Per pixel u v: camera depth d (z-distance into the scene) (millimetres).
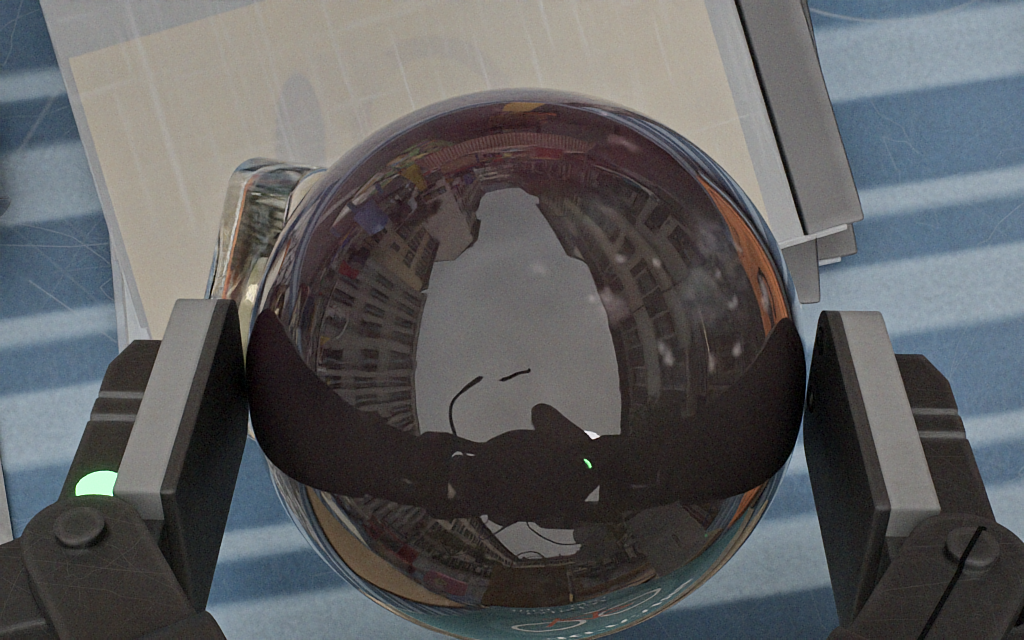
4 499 323
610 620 180
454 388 163
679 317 166
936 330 327
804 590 328
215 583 325
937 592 143
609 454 164
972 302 327
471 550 168
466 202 168
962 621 140
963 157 327
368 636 326
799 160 295
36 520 152
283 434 177
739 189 186
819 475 184
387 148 180
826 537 179
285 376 175
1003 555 147
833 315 181
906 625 140
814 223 295
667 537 171
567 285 163
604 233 166
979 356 327
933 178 327
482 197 168
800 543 327
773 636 327
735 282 172
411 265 166
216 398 177
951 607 142
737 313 171
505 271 164
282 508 325
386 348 166
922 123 327
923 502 155
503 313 162
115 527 151
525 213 166
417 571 173
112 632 140
